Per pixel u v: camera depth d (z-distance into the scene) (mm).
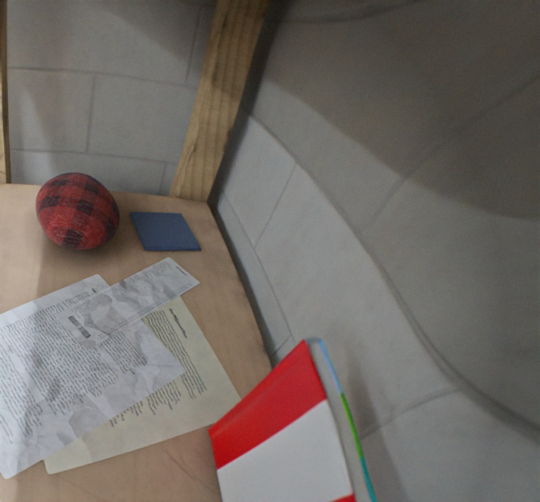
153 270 577
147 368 459
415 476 223
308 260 437
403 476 234
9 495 354
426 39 239
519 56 202
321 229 401
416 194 233
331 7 321
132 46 562
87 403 423
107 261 584
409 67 245
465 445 197
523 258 182
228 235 704
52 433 398
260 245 575
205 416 421
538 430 176
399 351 258
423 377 226
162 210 693
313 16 343
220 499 357
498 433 186
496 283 189
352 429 199
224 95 526
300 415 238
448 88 222
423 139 229
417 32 246
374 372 297
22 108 693
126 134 736
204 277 576
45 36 554
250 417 314
